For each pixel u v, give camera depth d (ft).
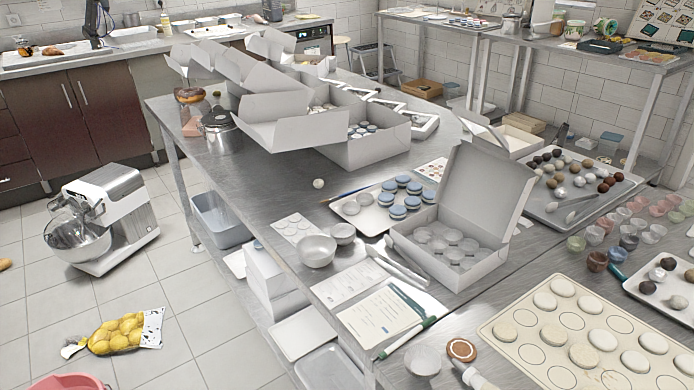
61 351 6.260
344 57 15.481
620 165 9.318
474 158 3.367
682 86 8.625
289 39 7.396
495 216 3.230
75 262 7.290
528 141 4.915
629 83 9.420
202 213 7.843
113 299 7.204
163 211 9.419
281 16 11.863
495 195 3.234
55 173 9.796
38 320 6.857
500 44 11.782
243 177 4.496
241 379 5.824
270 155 4.908
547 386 2.359
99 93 9.628
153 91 10.255
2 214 9.562
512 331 2.640
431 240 3.442
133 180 7.717
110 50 9.444
